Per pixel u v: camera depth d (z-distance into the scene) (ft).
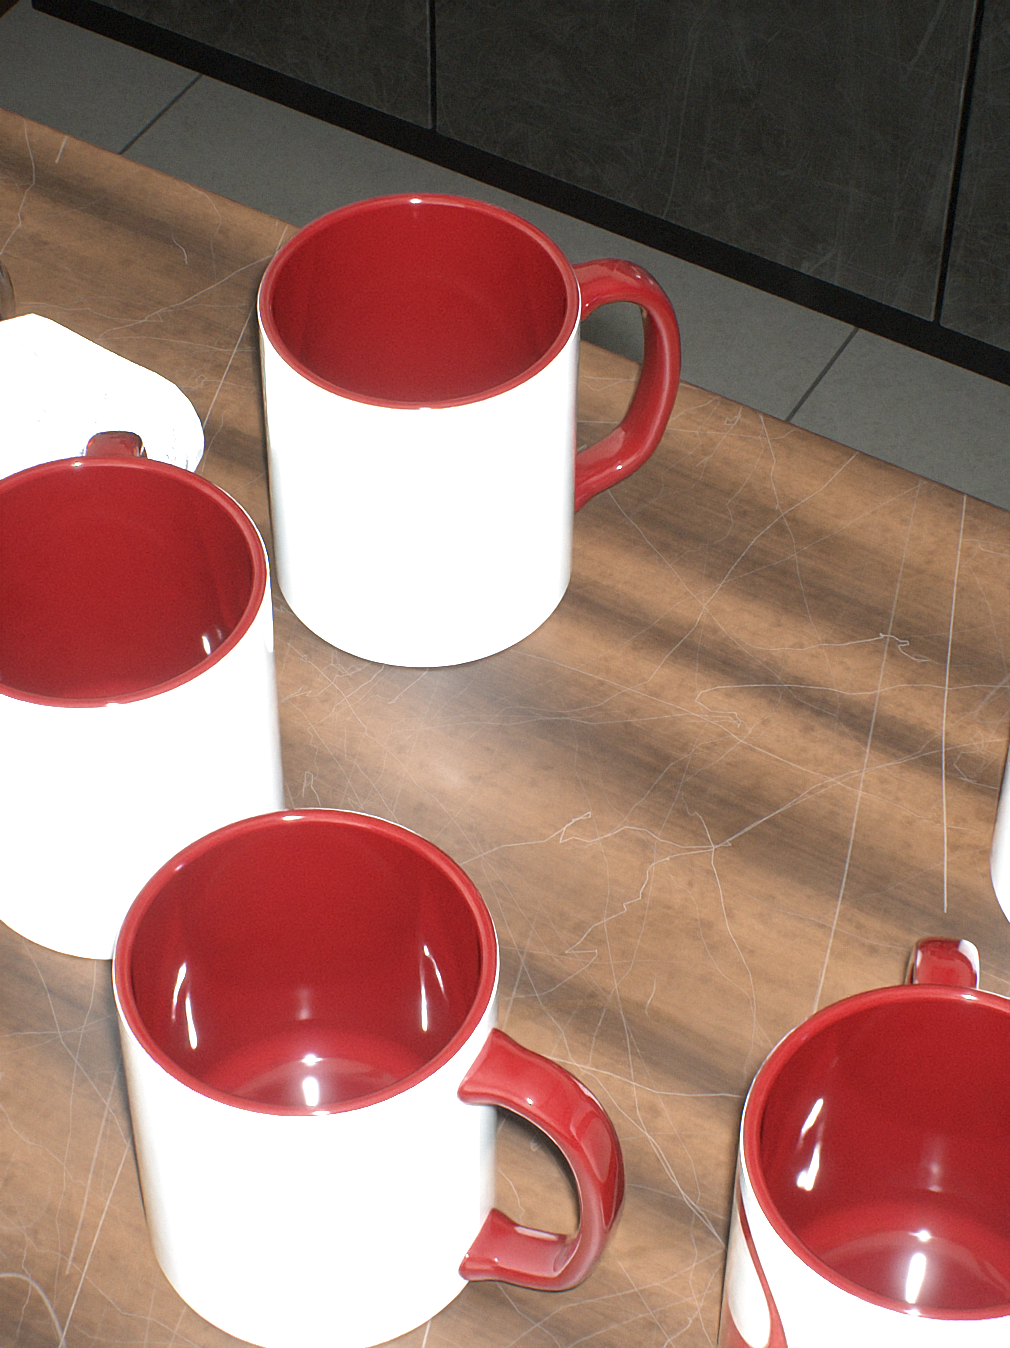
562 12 7.740
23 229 3.279
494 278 2.875
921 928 2.716
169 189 3.320
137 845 2.581
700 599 2.956
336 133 8.778
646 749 2.841
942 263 7.660
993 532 3.013
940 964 2.344
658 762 2.831
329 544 2.816
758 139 7.687
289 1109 2.220
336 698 2.877
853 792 2.811
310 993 2.545
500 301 2.891
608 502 3.035
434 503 2.745
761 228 7.873
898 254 7.700
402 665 2.898
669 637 2.926
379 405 2.667
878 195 7.609
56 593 2.719
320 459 2.744
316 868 2.428
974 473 7.956
